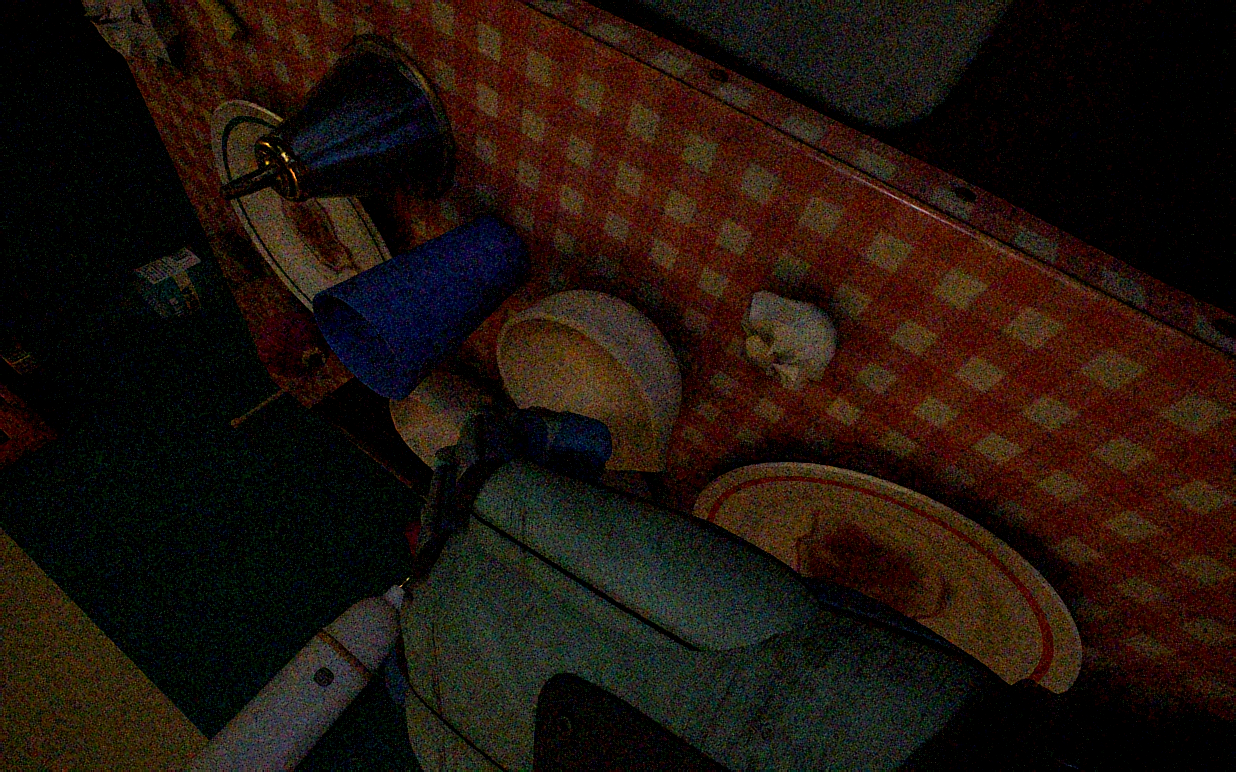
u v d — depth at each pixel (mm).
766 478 340
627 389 371
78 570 708
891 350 263
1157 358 206
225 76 438
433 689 90
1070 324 215
